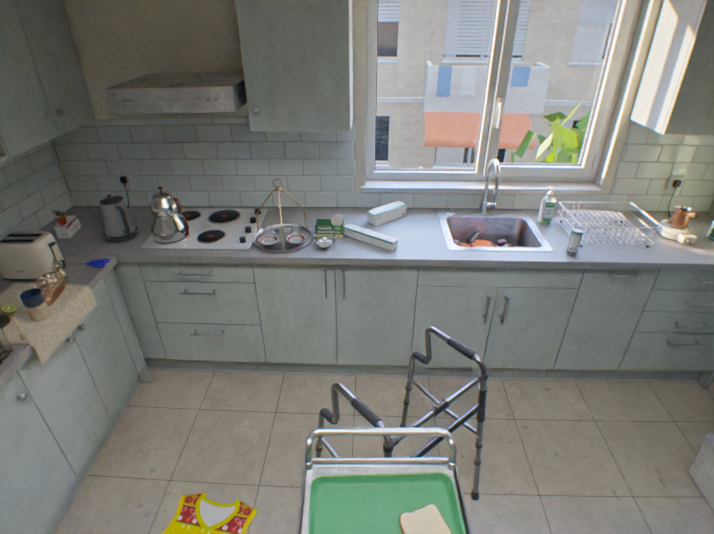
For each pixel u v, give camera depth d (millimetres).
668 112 2040
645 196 2582
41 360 1715
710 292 2236
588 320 2369
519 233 2597
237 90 2027
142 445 2334
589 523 1940
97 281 2103
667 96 2043
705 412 2444
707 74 1928
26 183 2418
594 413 2466
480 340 2480
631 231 2404
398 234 2410
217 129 2517
